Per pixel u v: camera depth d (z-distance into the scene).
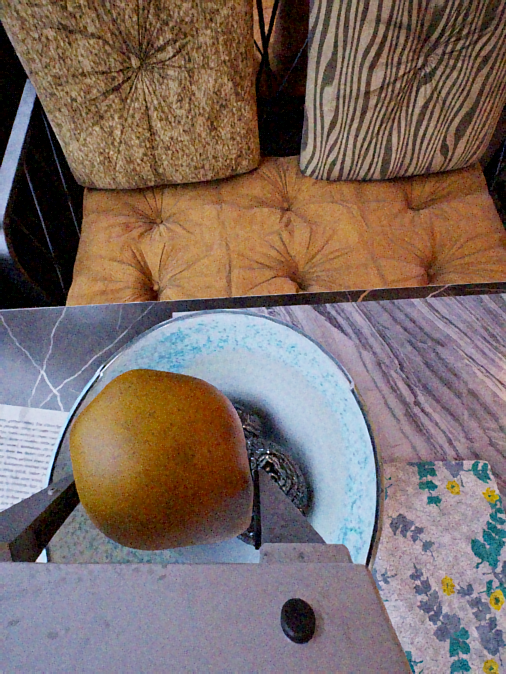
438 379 0.349
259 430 0.249
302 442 0.248
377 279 0.679
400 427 0.331
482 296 0.385
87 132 0.638
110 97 0.601
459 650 0.260
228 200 0.785
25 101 0.669
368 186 0.778
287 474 0.214
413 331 0.369
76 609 0.050
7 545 0.078
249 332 0.216
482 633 0.264
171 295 0.679
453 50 0.585
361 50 0.573
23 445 0.323
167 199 0.782
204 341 0.224
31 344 0.362
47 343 0.362
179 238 0.737
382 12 0.534
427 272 0.774
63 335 0.366
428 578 0.275
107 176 0.699
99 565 0.058
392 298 0.384
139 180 0.712
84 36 0.525
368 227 0.738
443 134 0.681
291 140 1.508
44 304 0.685
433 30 0.564
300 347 0.209
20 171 0.613
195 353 0.231
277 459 0.221
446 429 0.330
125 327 0.370
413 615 0.262
